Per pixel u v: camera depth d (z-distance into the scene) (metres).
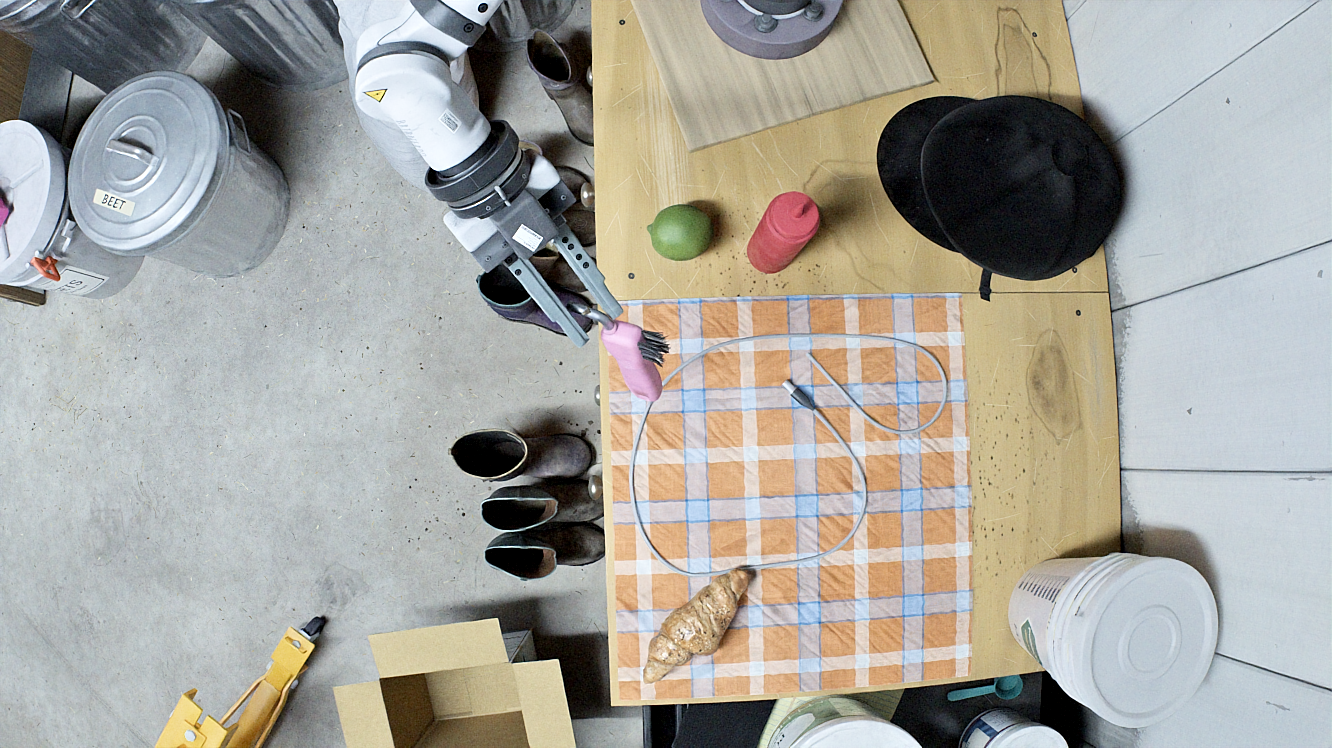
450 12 0.479
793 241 0.829
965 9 1.013
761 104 0.988
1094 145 0.828
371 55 0.494
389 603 1.832
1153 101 0.840
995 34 1.011
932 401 0.974
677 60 0.992
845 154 0.997
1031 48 1.009
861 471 0.964
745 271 0.987
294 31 1.623
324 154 1.909
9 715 1.800
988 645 0.954
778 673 0.951
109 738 1.801
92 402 1.865
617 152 0.997
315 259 1.890
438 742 1.645
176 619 1.827
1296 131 0.593
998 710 1.019
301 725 1.810
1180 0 0.744
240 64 1.928
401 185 1.902
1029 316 0.983
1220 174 0.730
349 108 1.917
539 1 1.746
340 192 1.901
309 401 1.866
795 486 0.966
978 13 1.013
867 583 0.959
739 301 0.982
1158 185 0.854
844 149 0.998
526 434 1.860
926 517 0.964
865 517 0.965
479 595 1.834
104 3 1.496
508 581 1.837
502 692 1.815
